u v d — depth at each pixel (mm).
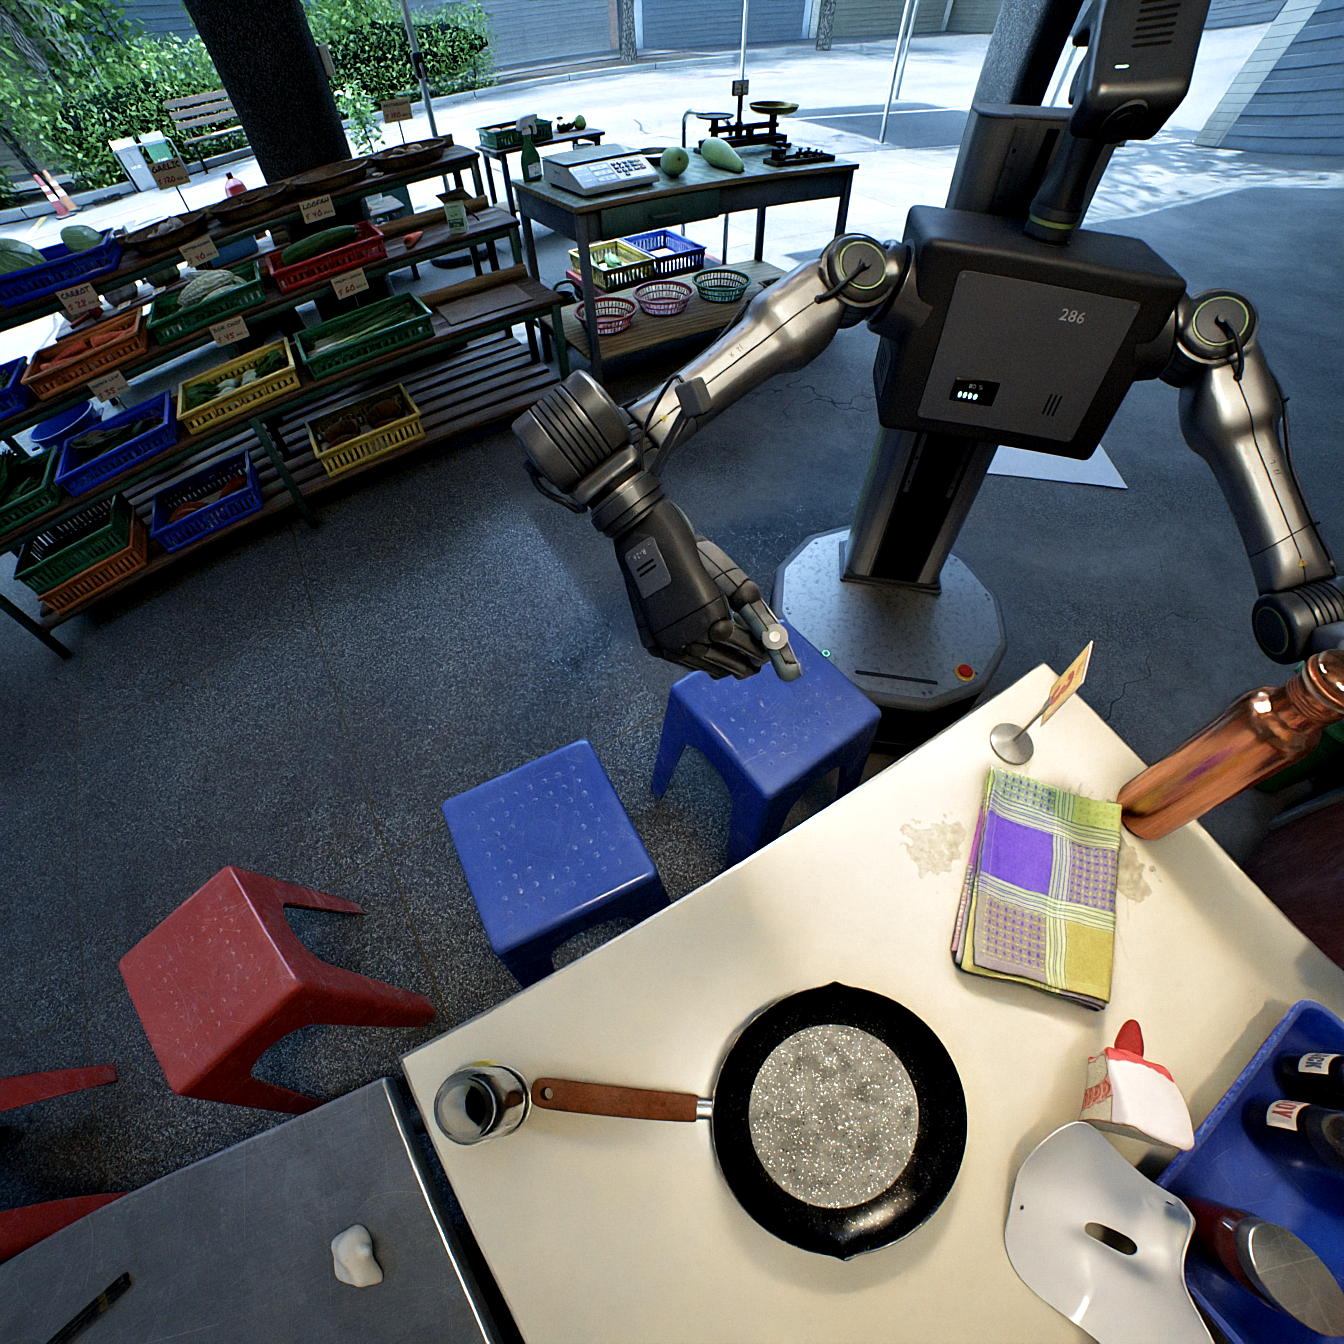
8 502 1427
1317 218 3775
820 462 2074
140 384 3026
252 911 865
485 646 1705
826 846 615
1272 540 624
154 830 1446
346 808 1457
